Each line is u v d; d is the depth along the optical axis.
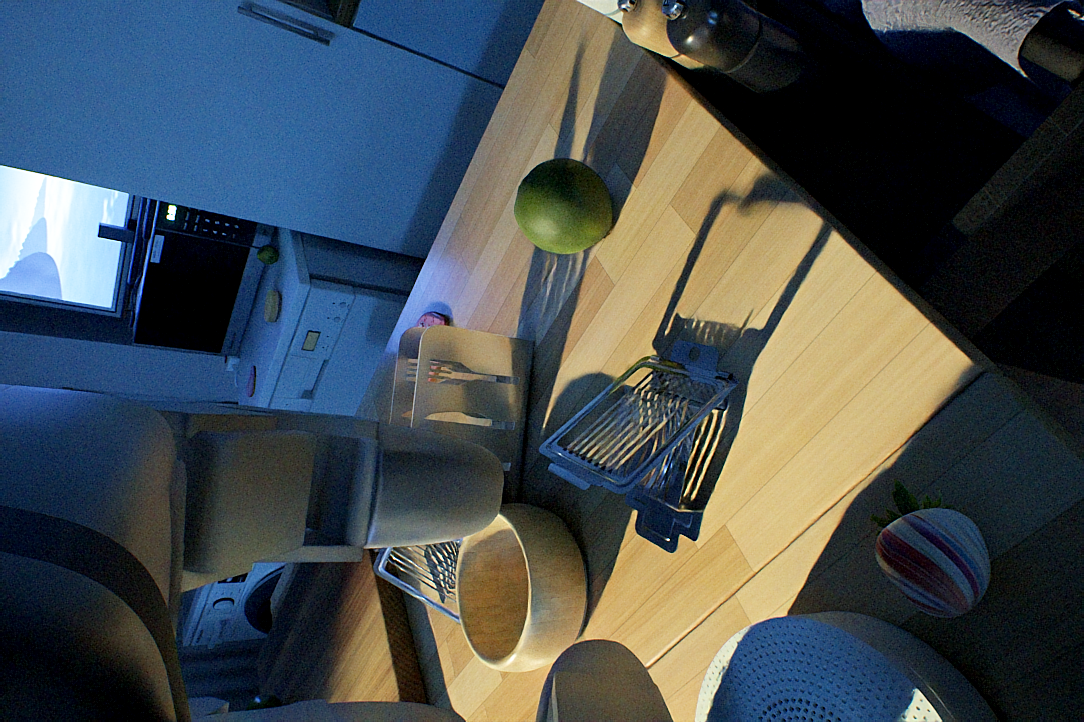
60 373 2.124
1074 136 0.306
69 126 1.382
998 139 0.377
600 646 0.111
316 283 1.646
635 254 0.515
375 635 0.766
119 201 1.818
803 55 0.429
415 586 0.764
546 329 0.604
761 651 0.337
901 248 0.440
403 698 0.697
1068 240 0.366
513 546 0.586
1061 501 0.278
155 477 0.062
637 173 0.524
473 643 0.545
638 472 0.389
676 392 0.436
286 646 1.044
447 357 0.563
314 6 1.412
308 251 1.723
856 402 0.356
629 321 0.512
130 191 1.511
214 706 0.131
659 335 0.484
